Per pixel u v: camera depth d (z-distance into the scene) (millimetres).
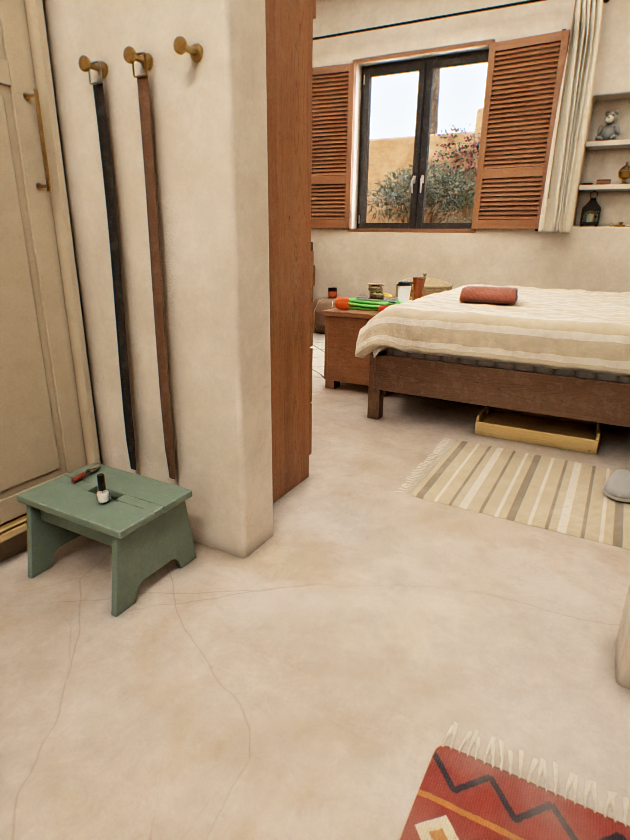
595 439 2240
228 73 1103
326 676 1077
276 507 1748
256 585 1355
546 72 3952
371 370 2550
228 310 1263
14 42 1246
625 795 854
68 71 1291
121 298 1380
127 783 861
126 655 1123
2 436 1378
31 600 1287
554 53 3909
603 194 4217
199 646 1151
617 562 1475
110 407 1557
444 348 2333
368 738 945
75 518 1237
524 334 2178
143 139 1214
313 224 5159
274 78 1409
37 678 1062
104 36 1215
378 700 1023
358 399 2933
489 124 4279
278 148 1475
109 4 1186
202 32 1100
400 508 1753
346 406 2808
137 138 1250
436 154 7310
